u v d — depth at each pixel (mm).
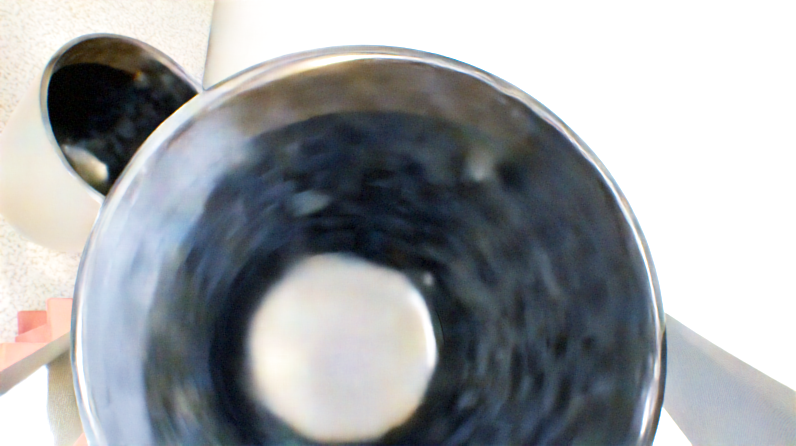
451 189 129
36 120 215
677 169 184
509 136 106
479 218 130
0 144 244
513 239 125
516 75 239
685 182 181
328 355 155
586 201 101
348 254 162
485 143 111
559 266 113
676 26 201
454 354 155
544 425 108
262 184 121
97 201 221
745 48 184
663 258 177
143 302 94
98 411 74
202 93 90
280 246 150
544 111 99
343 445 148
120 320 85
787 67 174
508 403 125
